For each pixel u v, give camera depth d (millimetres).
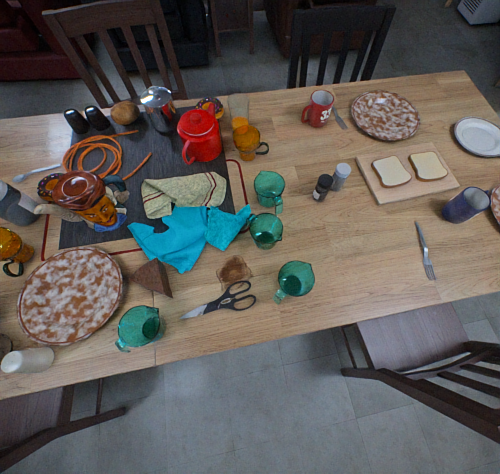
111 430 1176
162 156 851
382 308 685
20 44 1700
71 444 1151
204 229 711
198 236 712
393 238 767
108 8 923
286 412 1229
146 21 985
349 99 992
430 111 983
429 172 832
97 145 843
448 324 973
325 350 1343
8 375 593
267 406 1236
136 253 719
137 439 1167
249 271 711
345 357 1333
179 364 1292
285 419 1218
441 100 1009
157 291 616
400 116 959
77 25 927
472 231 786
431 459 1179
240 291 678
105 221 694
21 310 631
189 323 652
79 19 916
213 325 653
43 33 1729
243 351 1326
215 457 1152
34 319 626
